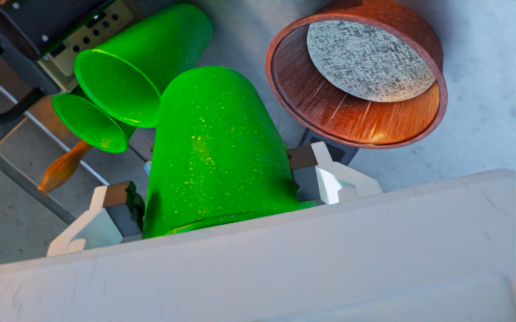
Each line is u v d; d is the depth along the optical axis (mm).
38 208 584
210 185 171
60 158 480
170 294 116
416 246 114
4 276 131
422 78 340
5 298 123
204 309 110
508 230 111
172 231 160
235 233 129
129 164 640
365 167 460
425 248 112
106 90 373
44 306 119
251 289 113
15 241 557
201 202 167
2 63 515
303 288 110
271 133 205
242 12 361
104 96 372
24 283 127
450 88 336
